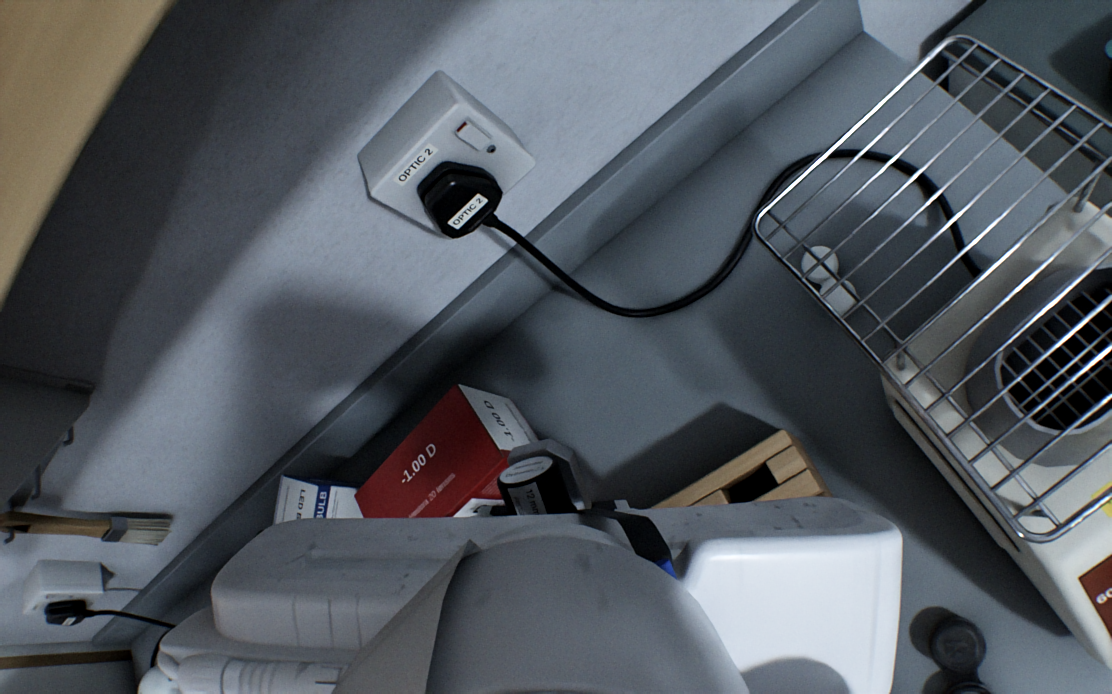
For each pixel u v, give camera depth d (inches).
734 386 18.22
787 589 5.09
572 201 20.21
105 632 34.55
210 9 11.24
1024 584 12.23
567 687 2.69
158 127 12.80
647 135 19.04
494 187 15.36
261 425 24.01
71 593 25.75
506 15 14.13
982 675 12.23
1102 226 9.12
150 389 19.64
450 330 22.81
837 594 5.05
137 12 2.31
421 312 22.34
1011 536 9.76
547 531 5.62
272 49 12.55
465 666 2.99
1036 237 9.90
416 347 22.93
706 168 20.54
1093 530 8.29
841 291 16.31
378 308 21.21
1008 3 17.70
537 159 18.51
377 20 13.00
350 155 15.75
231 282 17.52
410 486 20.63
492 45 14.69
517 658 2.95
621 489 19.61
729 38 17.22
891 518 14.61
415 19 13.34
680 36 16.54
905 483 14.62
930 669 12.99
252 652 5.31
